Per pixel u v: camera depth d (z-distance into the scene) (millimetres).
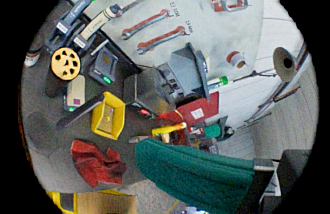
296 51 452
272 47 512
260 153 3753
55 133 184
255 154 4329
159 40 471
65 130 223
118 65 571
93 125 317
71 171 187
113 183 310
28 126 94
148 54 539
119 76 575
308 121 801
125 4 271
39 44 92
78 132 269
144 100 524
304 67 655
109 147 361
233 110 1778
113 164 323
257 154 4142
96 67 346
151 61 588
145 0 276
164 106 614
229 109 1679
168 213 1761
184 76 750
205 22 392
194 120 1539
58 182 125
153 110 642
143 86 514
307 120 839
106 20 211
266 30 390
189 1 296
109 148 357
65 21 143
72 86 242
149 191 1643
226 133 3129
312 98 643
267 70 770
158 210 1549
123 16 319
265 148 3219
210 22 391
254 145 4542
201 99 1022
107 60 456
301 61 494
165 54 558
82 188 189
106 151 356
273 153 2487
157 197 1752
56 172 136
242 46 517
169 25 402
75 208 177
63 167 167
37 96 140
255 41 465
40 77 150
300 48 387
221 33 446
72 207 309
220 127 2033
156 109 633
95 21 198
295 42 361
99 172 280
